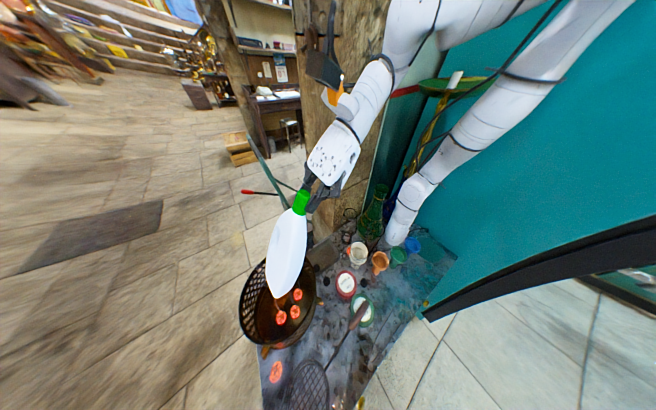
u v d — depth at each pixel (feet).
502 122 1.139
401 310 1.854
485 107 1.160
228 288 4.269
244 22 7.319
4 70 10.423
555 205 1.667
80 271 4.696
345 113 0.838
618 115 1.399
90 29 19.000
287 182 7.603
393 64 0.962
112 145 8.920
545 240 1.786
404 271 2.175
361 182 2.438
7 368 3.688
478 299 2.493
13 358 3.761
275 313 1.659
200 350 3.499
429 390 3.214
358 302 1.801
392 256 2.002
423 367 3.392
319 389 1.425
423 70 1.921
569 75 1.454
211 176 7.689
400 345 3.576
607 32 1.358
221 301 4.067
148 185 7.020
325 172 0.978
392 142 2.347
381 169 2.587
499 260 2.107
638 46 1.323
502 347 3.763
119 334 3.789
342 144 0.939
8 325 4.089
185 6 28.546
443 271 2.203
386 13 1.300
